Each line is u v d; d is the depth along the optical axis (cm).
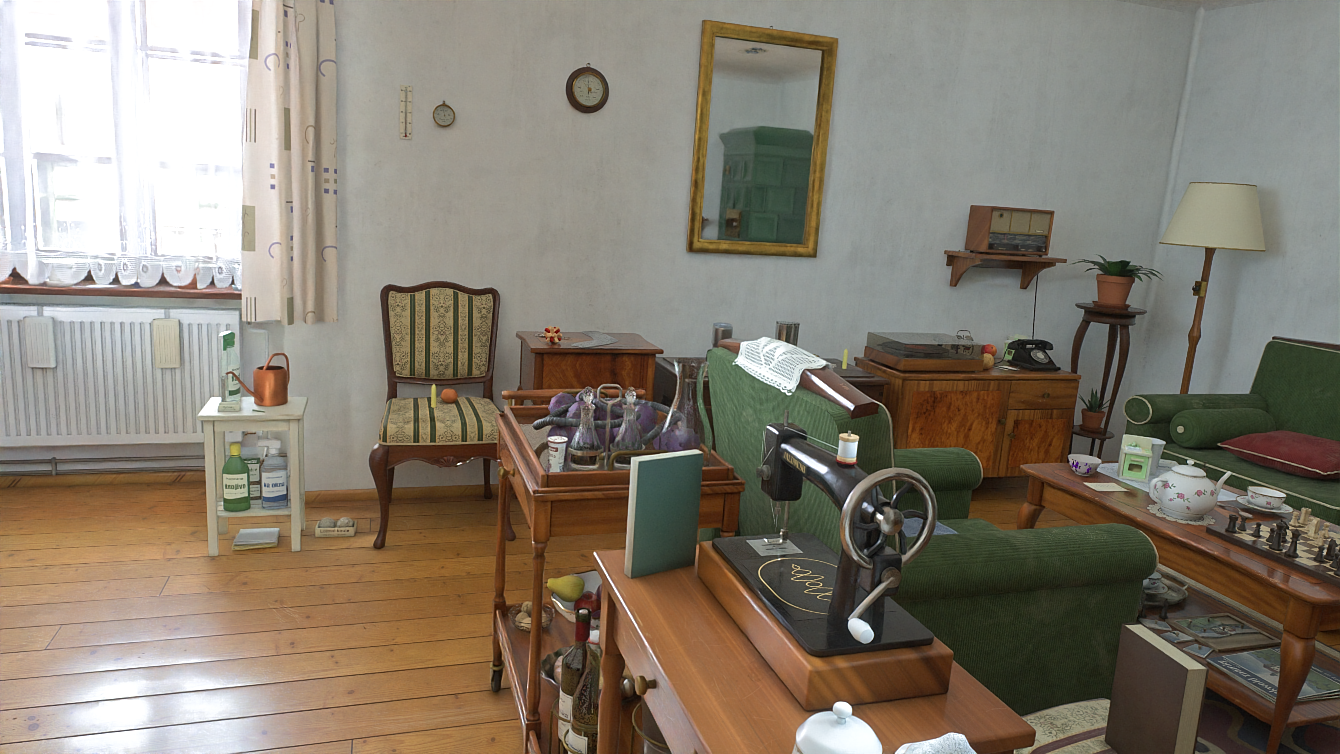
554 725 182.0
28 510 329.1
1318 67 387.5
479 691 232.5
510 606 227.4
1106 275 424.1
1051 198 438.9
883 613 111.4
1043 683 198.1
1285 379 380.8
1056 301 452.8
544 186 360.8
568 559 318.7
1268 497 252.1
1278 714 208.1
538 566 169.8
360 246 343.7
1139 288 468.0
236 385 306.4
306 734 209.6
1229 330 427.8
